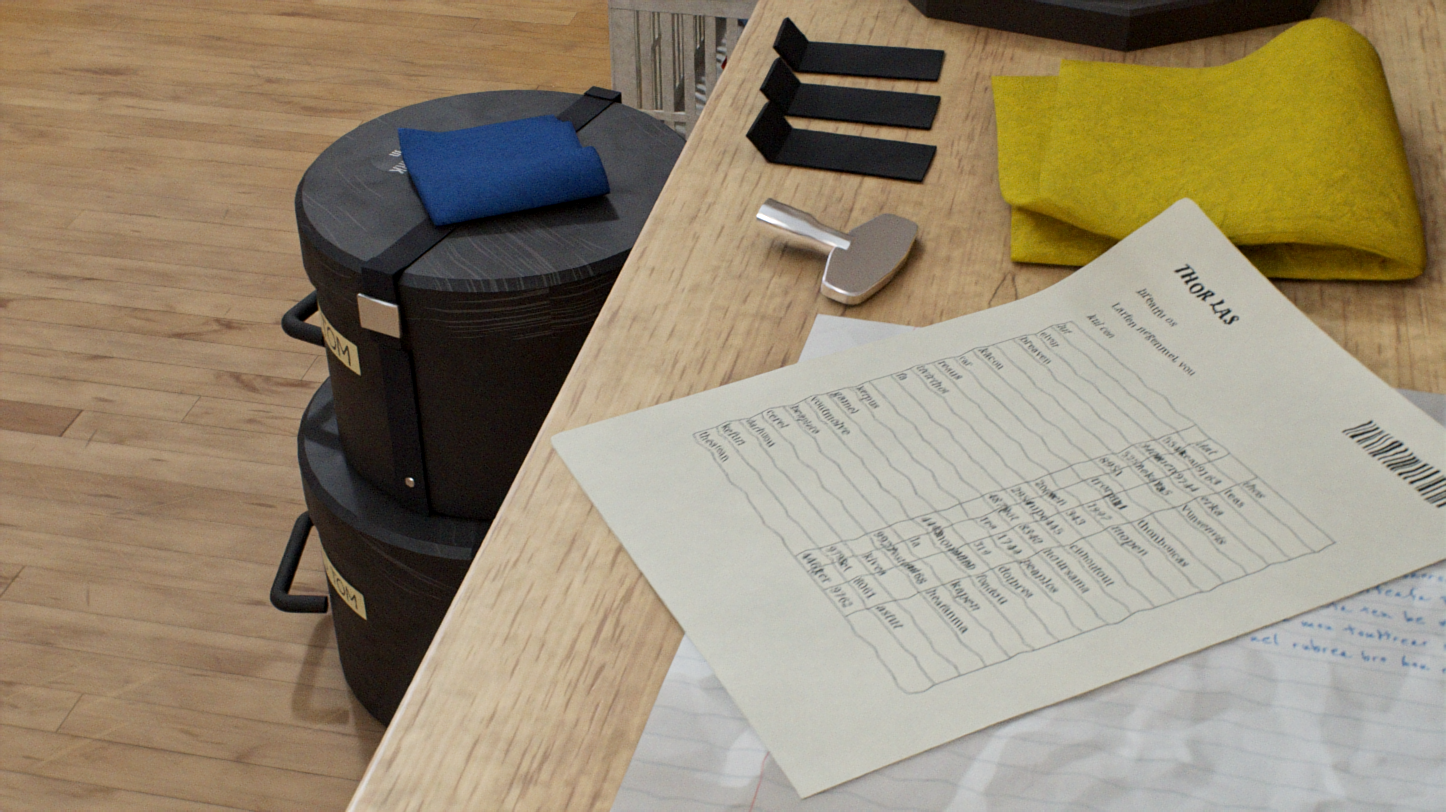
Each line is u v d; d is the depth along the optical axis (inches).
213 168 88.97
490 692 17.56
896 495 19.77
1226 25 28.68
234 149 90.46
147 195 86.96
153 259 82.41
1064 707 17.21
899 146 25.91
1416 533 19.13
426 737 17.11
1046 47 28.49
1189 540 19.10
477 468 52.81
